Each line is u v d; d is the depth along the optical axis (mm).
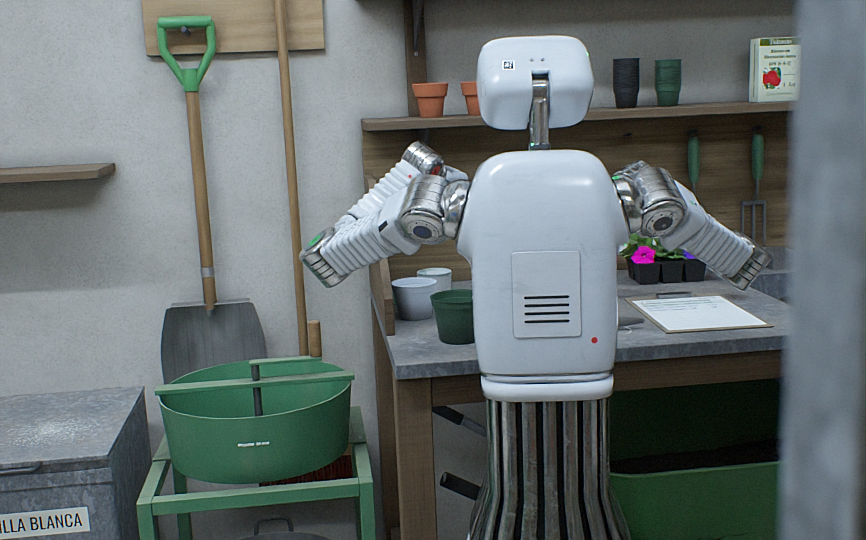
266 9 2373
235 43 2378
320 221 2509
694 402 2624
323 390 2327
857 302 202
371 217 1735
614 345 1554
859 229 200
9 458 1993
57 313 2465
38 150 2382
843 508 213
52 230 2424
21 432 2144
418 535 1926
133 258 2463
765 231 2626
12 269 2429
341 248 1777
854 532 210
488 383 1563
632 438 2591
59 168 2283
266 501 1957
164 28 2311
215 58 2396
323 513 2665
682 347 1897
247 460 1978
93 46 2353
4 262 2423
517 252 1521
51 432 2136
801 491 232
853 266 203
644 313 2122
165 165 2430
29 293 2446
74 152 2395
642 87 2553
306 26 2393
